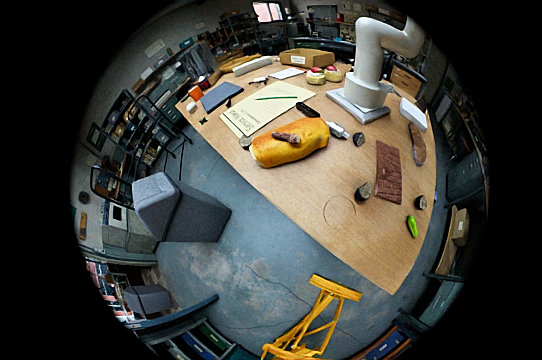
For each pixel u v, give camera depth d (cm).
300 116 31.1
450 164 60.9
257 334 57.2
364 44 10.5
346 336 39.5
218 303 76.7
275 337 54.0
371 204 19.8
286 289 77.3
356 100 25.6
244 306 74.2
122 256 43.6
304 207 22.5
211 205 82.6
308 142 22.1
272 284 80.9
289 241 92.7
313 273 79.0
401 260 13.5
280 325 61.3
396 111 26.4
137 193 36.2
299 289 75.5
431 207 14.4
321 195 22.6
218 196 120.4
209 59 48.5
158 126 152.9
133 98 73.8
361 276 68.0
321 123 22.5
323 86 36.0
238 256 94.7
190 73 54.3
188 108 46.4
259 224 102.3
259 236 98.5
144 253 88.8
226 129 35.5
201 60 48.5
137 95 79.5
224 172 129.8
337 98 29.7
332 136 26.9
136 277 77.3
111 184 68.4
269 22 136.4
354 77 21.6
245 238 99.8
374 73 16.2
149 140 157.4
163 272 96.3
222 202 116.9
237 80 53.9
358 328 41.1
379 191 19.5
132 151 128.4
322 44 102.7
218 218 94.1
